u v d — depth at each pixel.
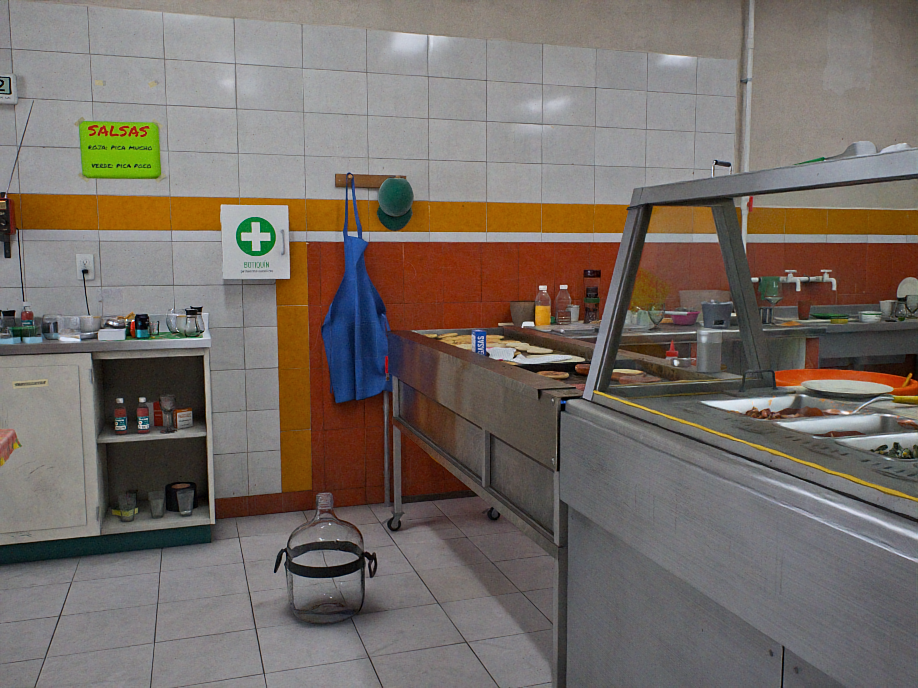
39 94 3.633
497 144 4.312
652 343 3.987
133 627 2.882
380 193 4.084
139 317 3.505
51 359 3.383
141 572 3.379
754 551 1.357
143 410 3.585
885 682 1.107
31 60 3.611
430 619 2.940
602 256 4.566
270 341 4.052
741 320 2.171
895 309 5.024
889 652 1.098
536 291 4.464
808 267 5.003
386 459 4.238
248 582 3.274
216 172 3.895
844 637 1.174
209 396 3.611
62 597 3.135
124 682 2.513
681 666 1.617
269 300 4.031
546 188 4.422
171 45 3.779
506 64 4.283
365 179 4.098
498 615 2.972
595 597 1.958
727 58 4.690
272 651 2.706
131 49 3.729
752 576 1.365
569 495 2.022
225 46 3.851
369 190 4.128
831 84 4.929
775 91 4.813
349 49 4.028
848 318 4.662
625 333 3.929
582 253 4.526
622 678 1.847
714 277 4.804
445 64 4.183
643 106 4.551
